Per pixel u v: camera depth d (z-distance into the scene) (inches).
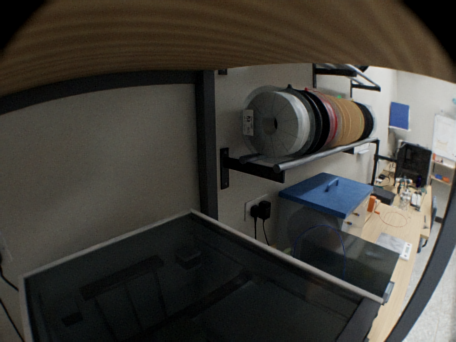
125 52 9.73
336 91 43.94
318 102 24.37
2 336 13.29
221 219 30.48
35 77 9.00
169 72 18.69
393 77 93.77
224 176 28.37
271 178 23.46
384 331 21.17
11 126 11.86
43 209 15.65
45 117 13.75
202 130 22.65
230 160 26.87
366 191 33.92
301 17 5.72
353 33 6.17
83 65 10.26
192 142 24.21
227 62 16.08
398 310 23.48
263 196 34.73
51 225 16.45
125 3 4.19
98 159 18.09
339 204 29.67
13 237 13.99
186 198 25.80
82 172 17.40
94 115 16.64
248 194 32.71
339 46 8.44
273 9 5.34
